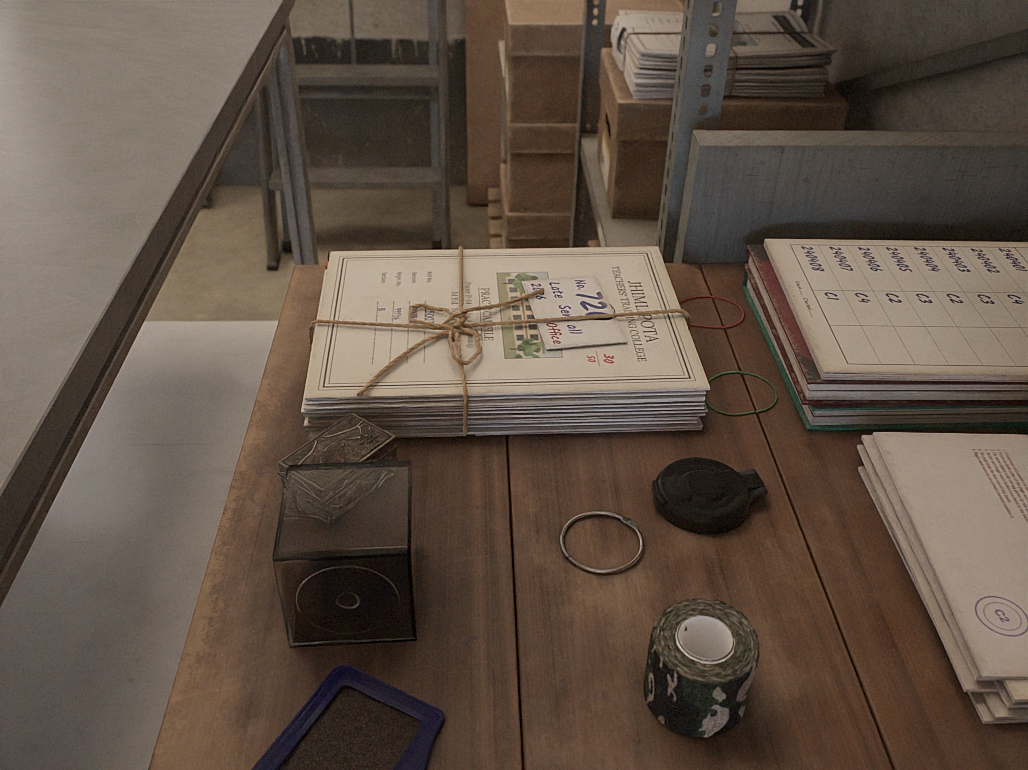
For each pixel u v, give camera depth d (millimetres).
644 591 612
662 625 528
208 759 513
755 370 807
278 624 585
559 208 2062
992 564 604
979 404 737
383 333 770
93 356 695
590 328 777
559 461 710
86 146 956
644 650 575
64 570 1312
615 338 766
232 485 683
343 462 652
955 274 839
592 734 529
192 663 562
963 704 548
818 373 730
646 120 1486
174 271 2410
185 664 561
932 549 613
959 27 1266
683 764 515
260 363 1707
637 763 515
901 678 562
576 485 690
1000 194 917
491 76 2554
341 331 771
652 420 738
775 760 518
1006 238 949
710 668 505
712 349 831
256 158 2758
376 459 668
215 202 2721
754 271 882
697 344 837
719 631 532
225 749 518
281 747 515
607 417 730
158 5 1350
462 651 572
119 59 1165
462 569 624
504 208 2089
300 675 556
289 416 747
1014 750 526
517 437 732
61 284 745
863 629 590
